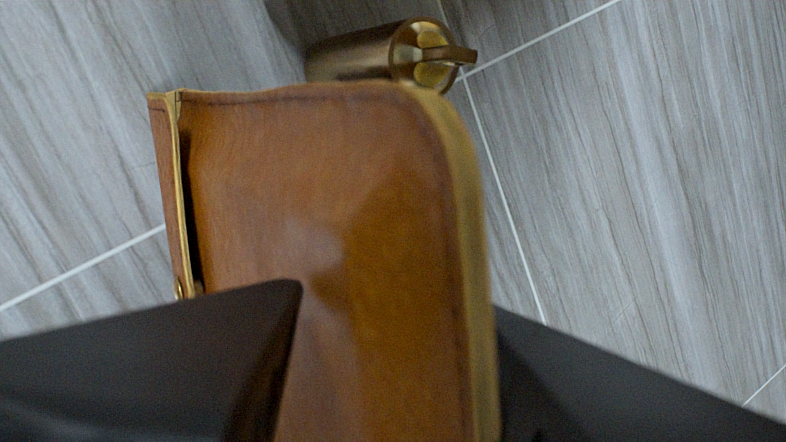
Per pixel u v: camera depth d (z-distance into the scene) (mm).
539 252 315
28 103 204
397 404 90
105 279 222
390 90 83
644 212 347
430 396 86
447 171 74
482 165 291
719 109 365
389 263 85
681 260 367
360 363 93
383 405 92
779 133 395
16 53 200
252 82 237
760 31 373
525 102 298
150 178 224
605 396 65
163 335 67
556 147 311
